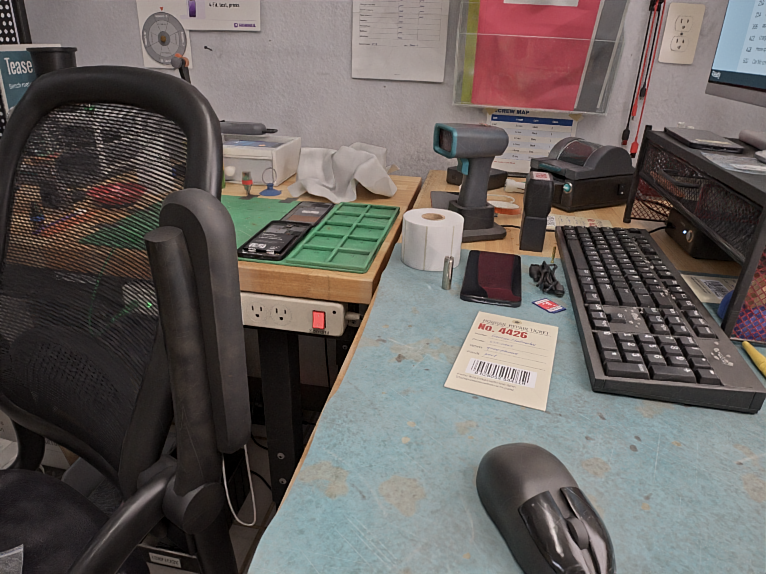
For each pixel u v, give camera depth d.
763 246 0.478
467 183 0.779
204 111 0.495
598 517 0.292
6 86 1.091
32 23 1.282
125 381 0.563
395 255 0.721
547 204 0.728
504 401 0.431
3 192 0.679
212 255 0.396
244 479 1.308
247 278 0.716
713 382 0.427
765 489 0.348
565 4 0.954
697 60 1.072
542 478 0.306
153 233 0.393
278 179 1.098
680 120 1.127
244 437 0.479
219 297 0.412
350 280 0.690
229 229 0.399
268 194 1.033
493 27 1.011
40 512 0.675
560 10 0.964
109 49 1.278
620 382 0.435
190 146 0.498
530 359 0.488
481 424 0.404
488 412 0.418
